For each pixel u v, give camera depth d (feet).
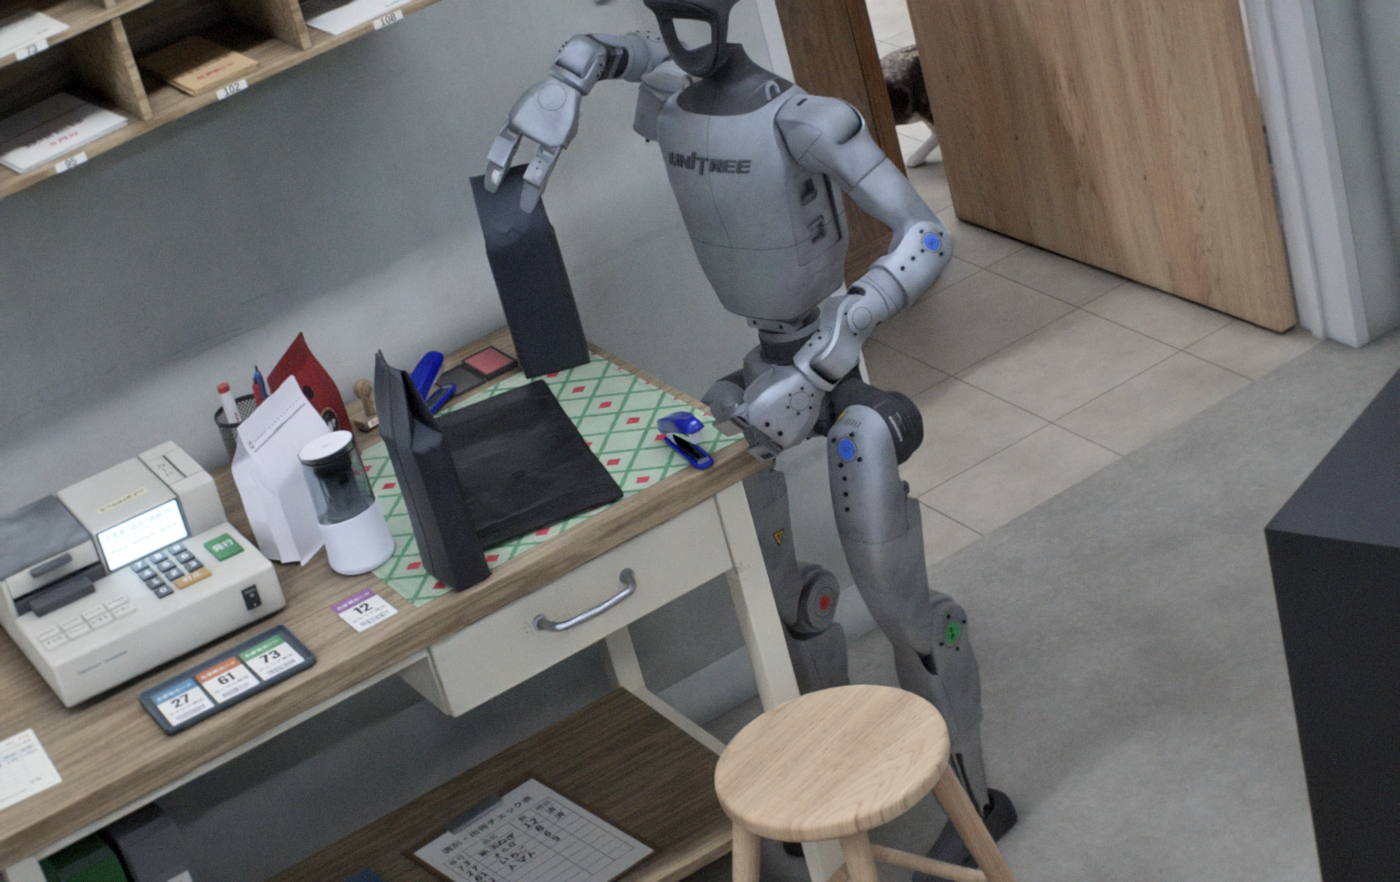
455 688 11.805
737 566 12.344
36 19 11.555
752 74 12.072
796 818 11.459
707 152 12.091
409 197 13.282
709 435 12.206
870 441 12.349
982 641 14.986
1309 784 10.517
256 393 12.699
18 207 12.328
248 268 12.967
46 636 11.532
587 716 14.122
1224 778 13.442
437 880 13.213
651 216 13.969
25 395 12.580
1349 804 10.444
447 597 11.563
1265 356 16.847
